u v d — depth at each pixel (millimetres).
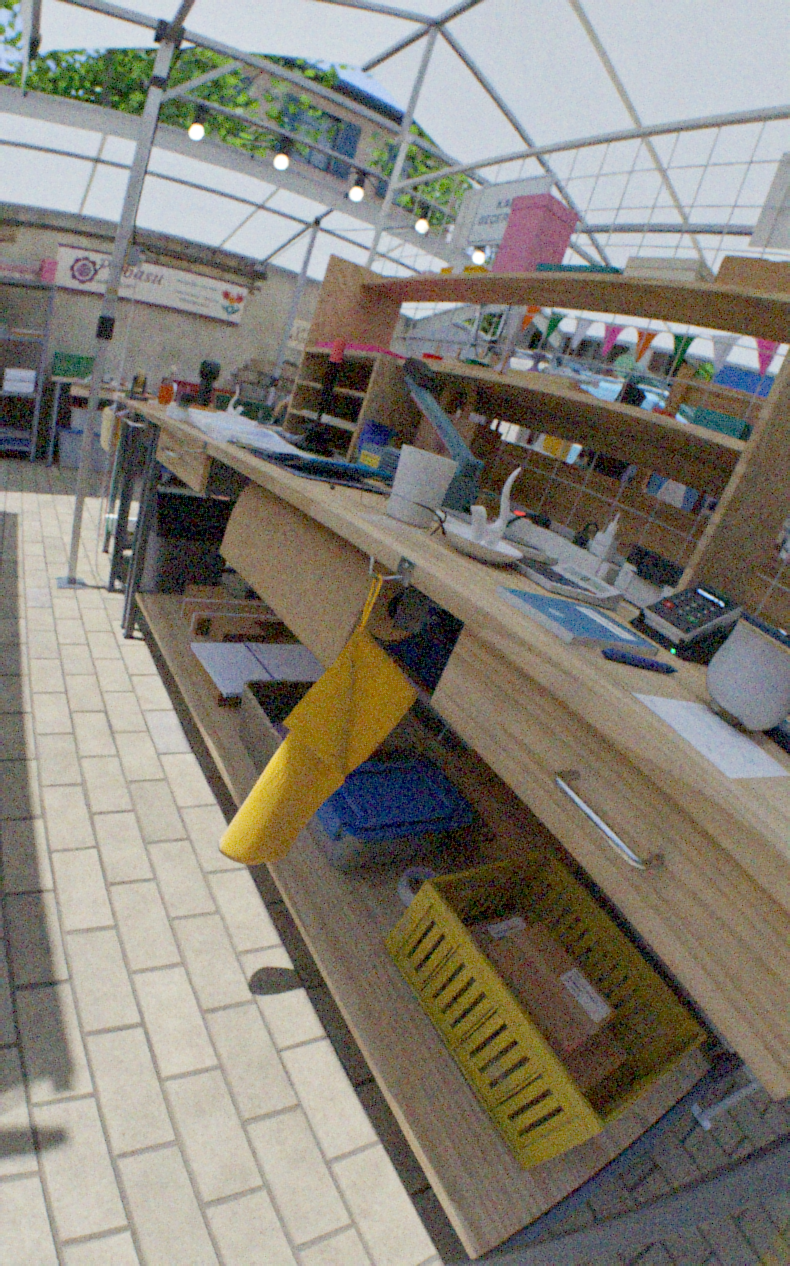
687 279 610
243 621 1628
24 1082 718
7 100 1789
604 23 802
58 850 1089
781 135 791
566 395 798
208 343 4294
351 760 690
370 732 665
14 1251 529
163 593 1899
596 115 1136
